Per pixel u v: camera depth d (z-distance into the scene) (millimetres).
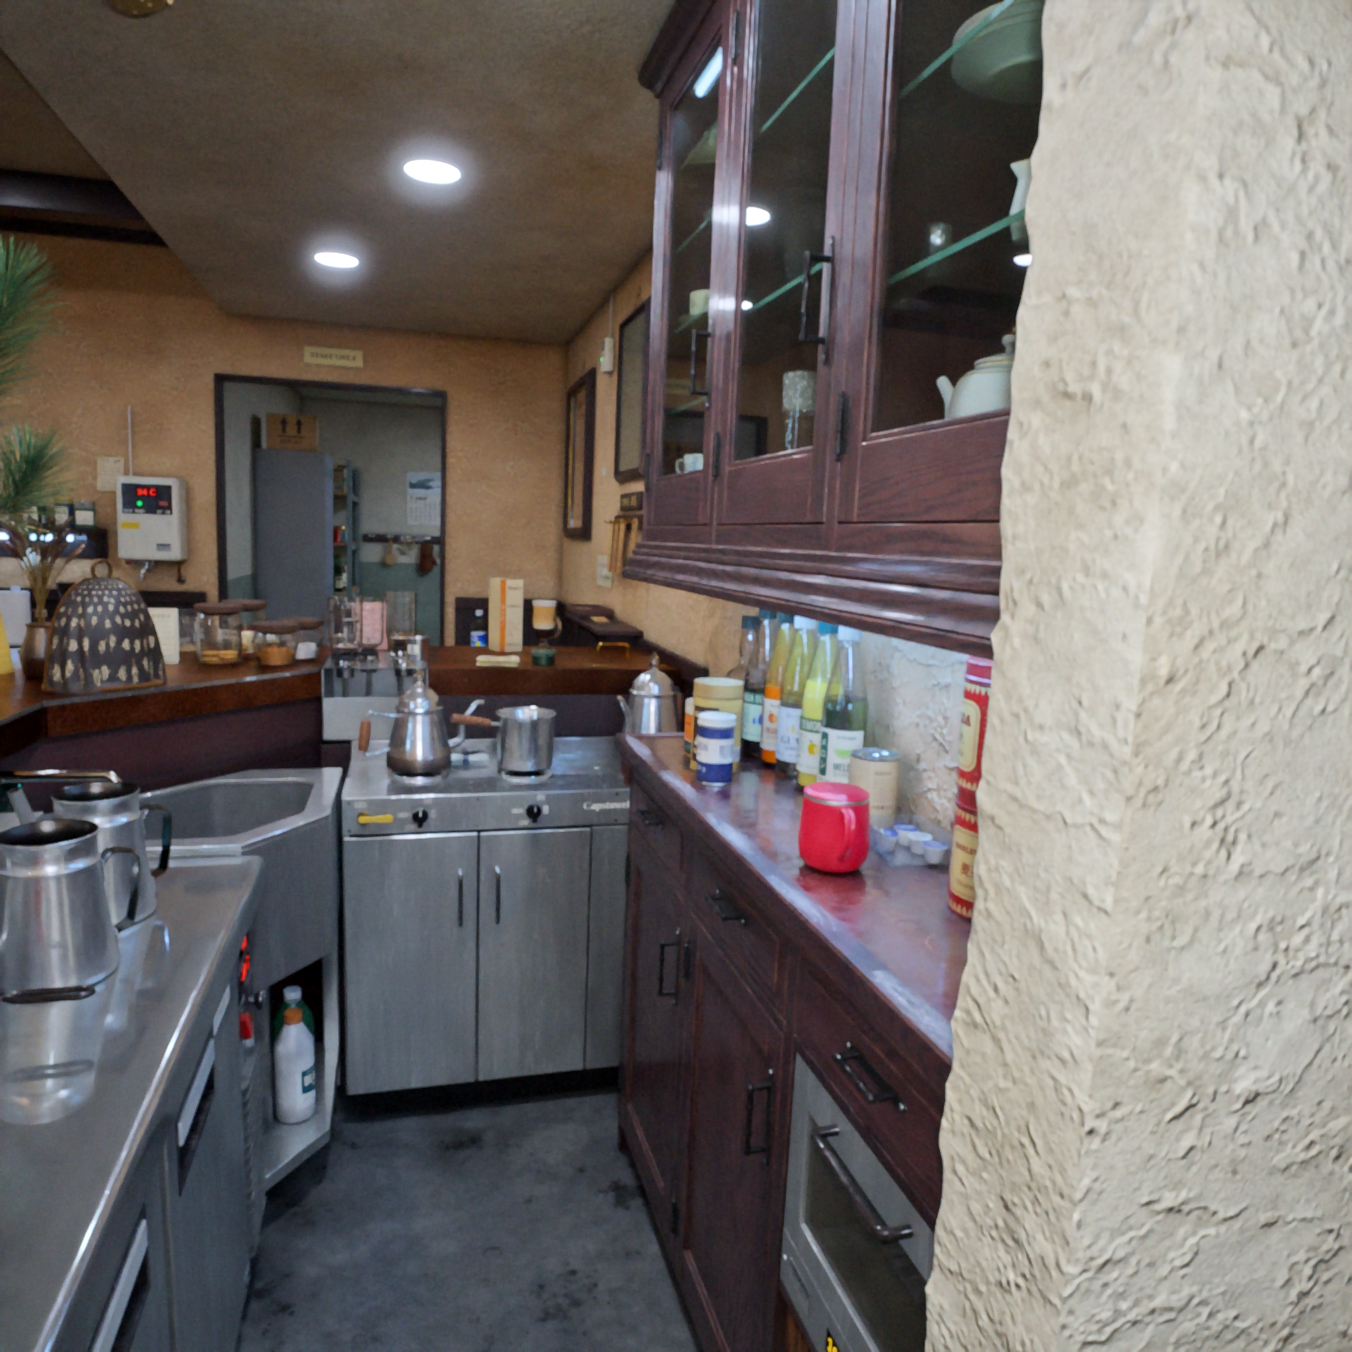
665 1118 1738
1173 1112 545
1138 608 490
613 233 2808
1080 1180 530
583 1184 1977
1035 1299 568
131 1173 826
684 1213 1591
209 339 4074
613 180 2387
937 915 1074
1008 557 600
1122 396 502
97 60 1831
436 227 2814
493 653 2702
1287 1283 596
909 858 1270
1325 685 529
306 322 4171
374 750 2327
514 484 4529
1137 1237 552
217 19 1670
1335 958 562
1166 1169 550
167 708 1942
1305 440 499
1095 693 520
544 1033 2205
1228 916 535
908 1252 878
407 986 2097
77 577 4067
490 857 2106
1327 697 531
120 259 3933
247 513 4998
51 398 3939
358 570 7638
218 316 4070
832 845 1179
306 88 1934
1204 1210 564
